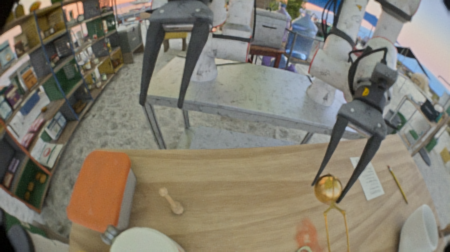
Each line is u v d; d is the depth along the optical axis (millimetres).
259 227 259
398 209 251
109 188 207
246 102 567
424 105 914
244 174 340
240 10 453
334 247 218
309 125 544
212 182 319
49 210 609
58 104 927
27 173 568
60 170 897
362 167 163
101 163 235
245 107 546
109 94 1748
